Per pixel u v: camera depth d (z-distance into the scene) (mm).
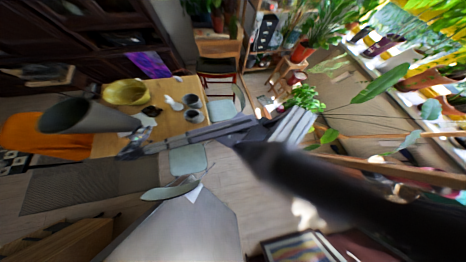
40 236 920
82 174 1202
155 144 449
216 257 555
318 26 936
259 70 1927
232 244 693
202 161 896
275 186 99
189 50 1629
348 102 1183
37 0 748
